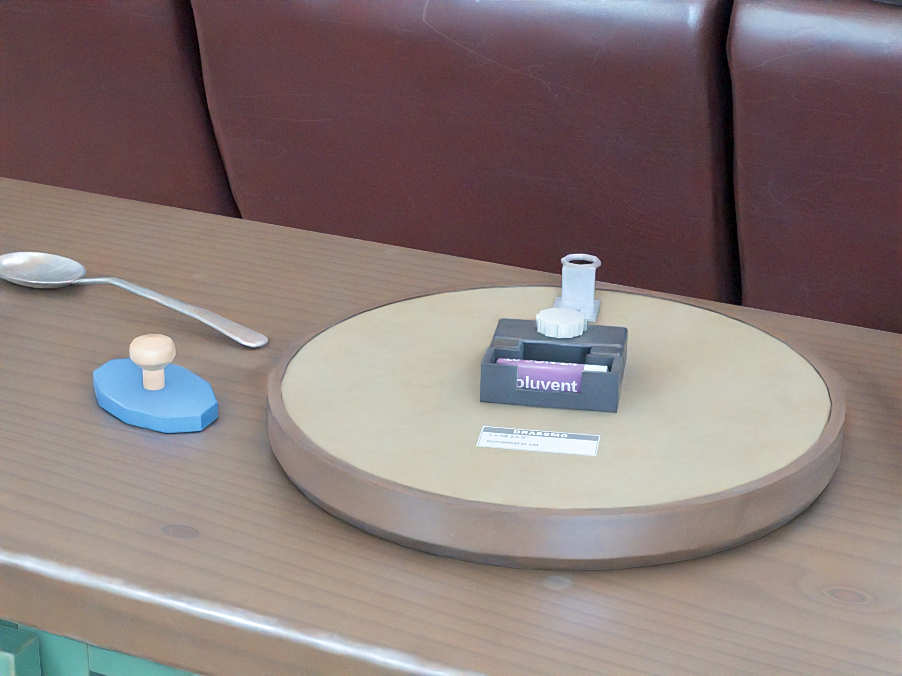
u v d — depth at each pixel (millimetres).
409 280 1081
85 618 785
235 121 1359
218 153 1414
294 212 1399
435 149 1300
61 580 784
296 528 816
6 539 803
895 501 845
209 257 1110
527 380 866
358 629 742
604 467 813
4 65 1422
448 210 1334
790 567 791
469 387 885
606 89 1211
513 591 770
